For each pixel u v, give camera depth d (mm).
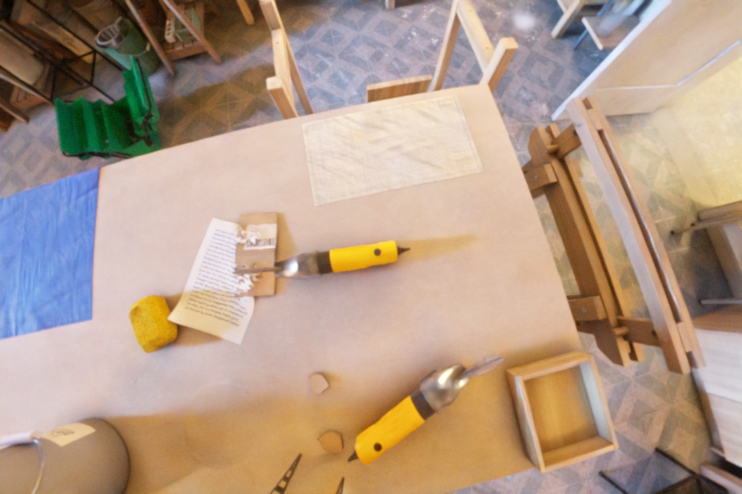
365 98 1437
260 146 433
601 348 532
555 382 341
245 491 325
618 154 447
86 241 403
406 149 424
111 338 370
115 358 363
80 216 413
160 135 1418
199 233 402
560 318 366
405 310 373
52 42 1442
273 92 449
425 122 436
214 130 1414
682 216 1265
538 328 364
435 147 425
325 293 379
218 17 1612
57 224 411
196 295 380
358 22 1567
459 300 374
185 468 331
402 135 430
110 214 413
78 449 285
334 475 329
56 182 425
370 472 329
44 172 1393
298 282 383
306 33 1555
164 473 330
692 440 1039
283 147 431
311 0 1622
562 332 362
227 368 359
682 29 835
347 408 346
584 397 335
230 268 382
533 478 1033
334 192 411
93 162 1394
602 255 527
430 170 417
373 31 1547
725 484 912
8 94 1484
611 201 446
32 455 247
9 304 382
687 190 1296
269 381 355
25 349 367
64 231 408
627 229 426
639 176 1316
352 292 379
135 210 413
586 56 1494
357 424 342
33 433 259
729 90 1445
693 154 1344
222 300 378
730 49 928
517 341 361
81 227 408
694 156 1341
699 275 1198
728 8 751
